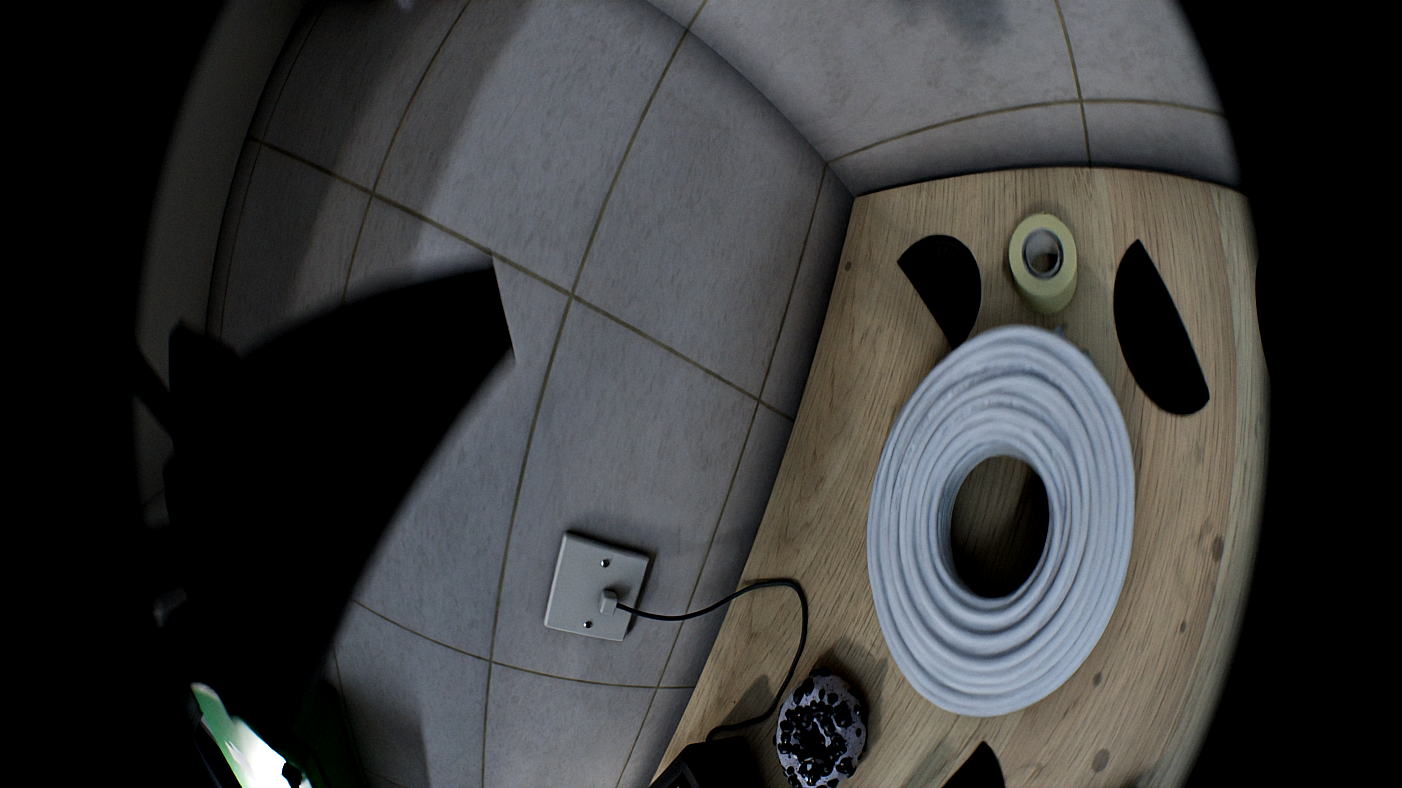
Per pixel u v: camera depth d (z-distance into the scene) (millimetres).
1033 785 60
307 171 111
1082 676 64
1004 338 127
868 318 287
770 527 328
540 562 264
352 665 172
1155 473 51
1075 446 83
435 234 189
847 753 159
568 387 256
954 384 153
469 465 227
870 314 286
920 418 170
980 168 203
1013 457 147
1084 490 75
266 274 101
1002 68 116
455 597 230
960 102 167
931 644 123
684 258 282
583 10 201
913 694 156
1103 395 72
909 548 152
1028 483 133
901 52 167
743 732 264
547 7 187
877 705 174
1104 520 61
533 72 197
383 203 162
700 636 355
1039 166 148
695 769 214
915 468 165
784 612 278
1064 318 124
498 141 198
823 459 294
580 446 267
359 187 147
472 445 226
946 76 158
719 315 304
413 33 136
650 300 275
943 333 214
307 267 130
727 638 329
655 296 276
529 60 193
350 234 150
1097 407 74
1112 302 88
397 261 177
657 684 341
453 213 193
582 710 303
